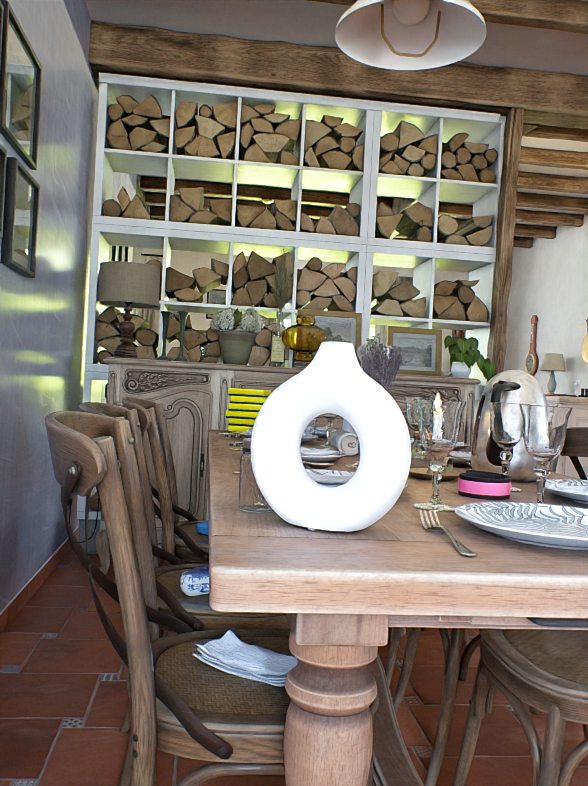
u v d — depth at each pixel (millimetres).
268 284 4056
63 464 1018
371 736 926
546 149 5335
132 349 3726
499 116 4128
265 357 4046
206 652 1284
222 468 1582
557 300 7593
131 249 6227
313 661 892
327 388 928
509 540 951
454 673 1793
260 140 4009
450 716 1787
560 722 1268
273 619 1613
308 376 946
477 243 4183
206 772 1059
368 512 905
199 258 8735
